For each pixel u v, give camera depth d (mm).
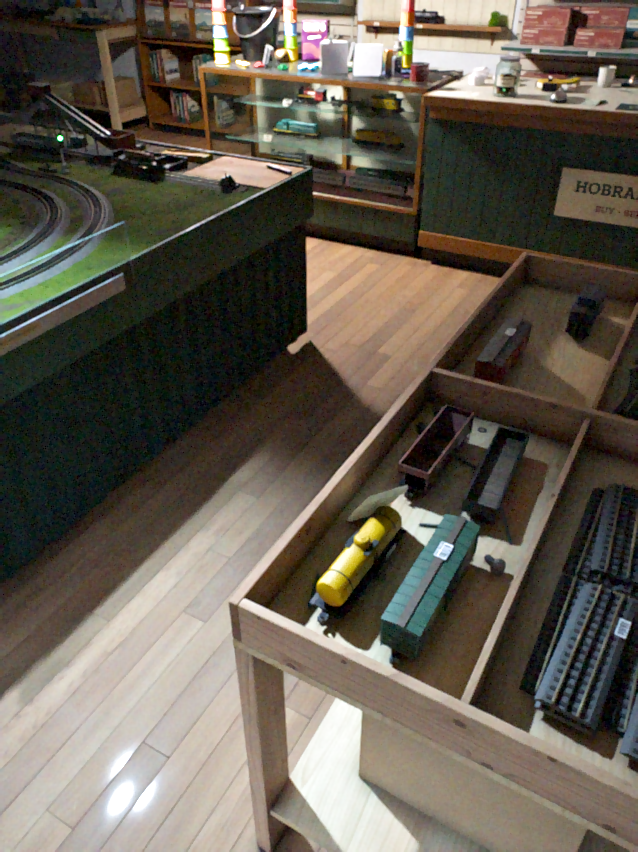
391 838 1387
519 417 1563
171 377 2560
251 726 1255
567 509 1363
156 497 2480
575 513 1354
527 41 4924
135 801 1626
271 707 1269
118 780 1666
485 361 1651
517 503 1379
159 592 2127
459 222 3928
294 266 3108
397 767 1385
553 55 5089
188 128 6671
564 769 868
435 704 936
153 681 1878
